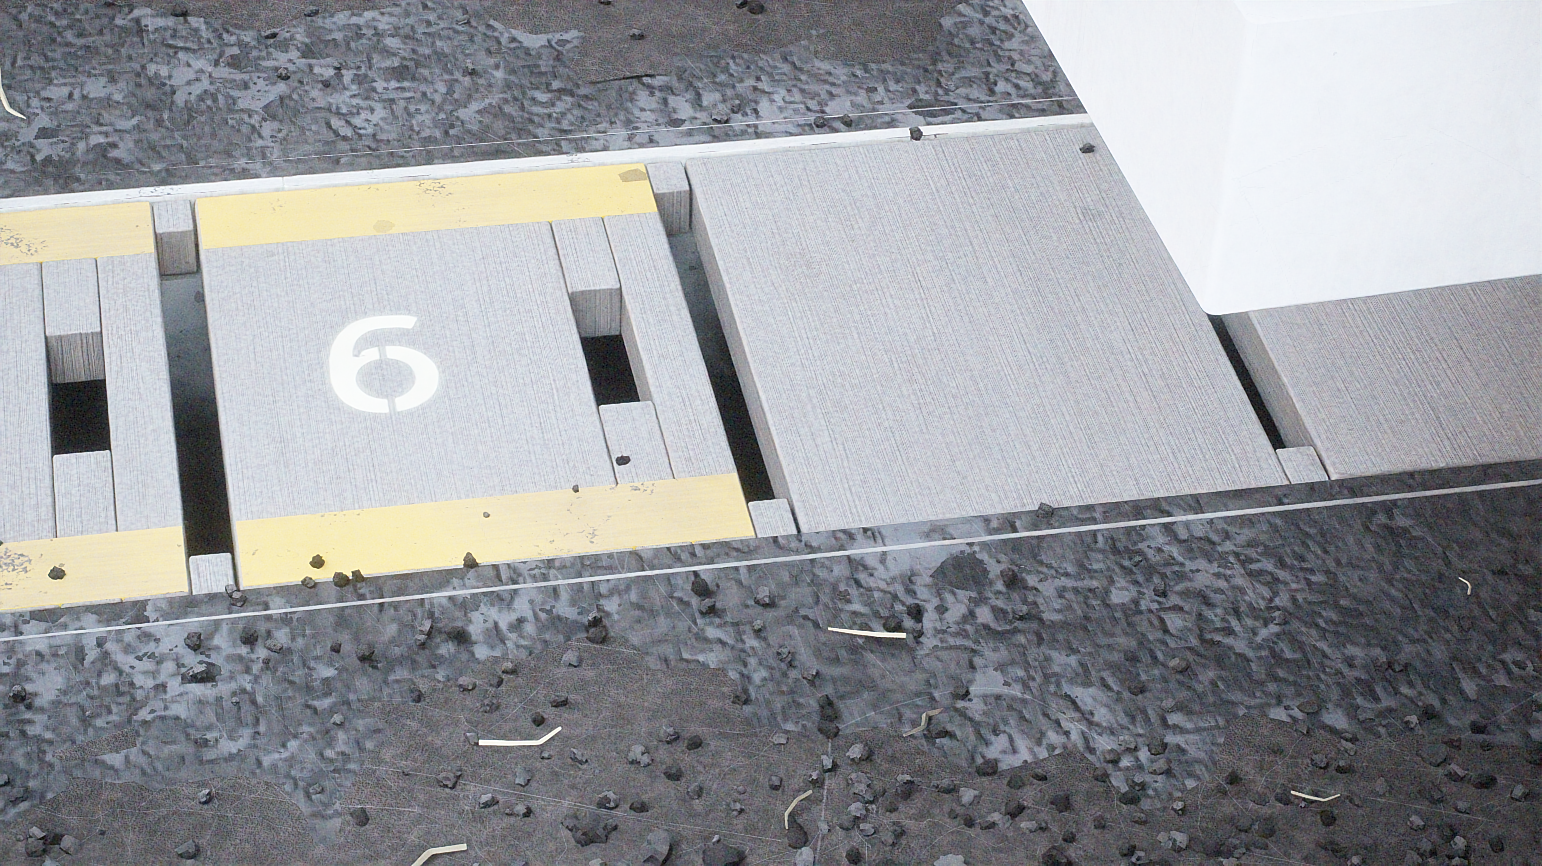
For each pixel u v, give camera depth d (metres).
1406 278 1.082
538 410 1.920
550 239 2.049
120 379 1.927
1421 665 1.781
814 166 2.121
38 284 1.995
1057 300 2.021
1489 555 1.857
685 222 2.114
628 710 1.728
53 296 1.986
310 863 1.638
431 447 1.890
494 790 1.679
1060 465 1.899
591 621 1.779
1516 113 1.050
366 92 2.167
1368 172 1.050
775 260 2.041
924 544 1.842
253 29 2.217
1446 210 1.068
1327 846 1.666
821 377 1.953
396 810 1.666
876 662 1.767
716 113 2.154
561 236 2.052
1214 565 1.843
